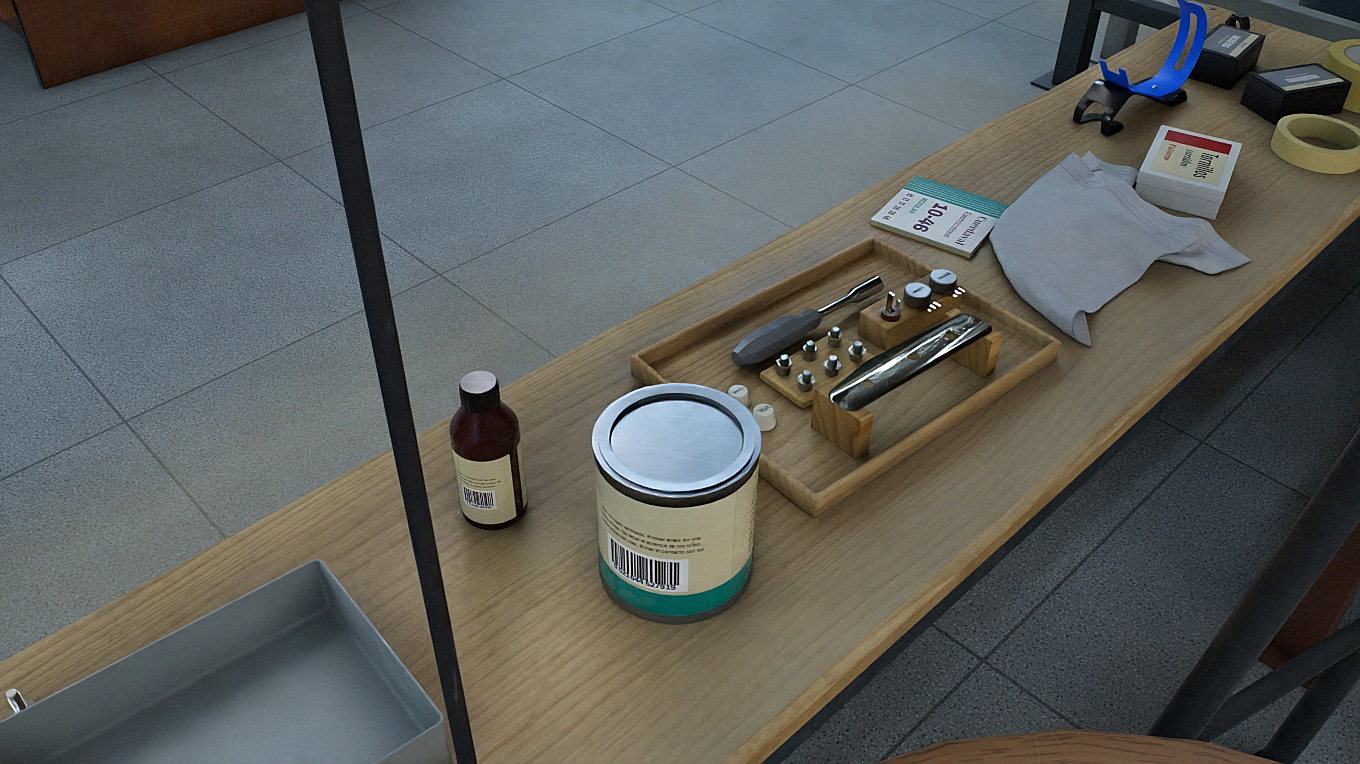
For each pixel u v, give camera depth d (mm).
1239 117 1364
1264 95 1354
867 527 836
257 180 1595
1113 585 1039
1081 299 1053
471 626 762
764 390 947
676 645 752
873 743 909
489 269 1427
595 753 688
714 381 955
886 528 835
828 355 971
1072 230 1112
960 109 1789
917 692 947
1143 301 1062
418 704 682
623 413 751
